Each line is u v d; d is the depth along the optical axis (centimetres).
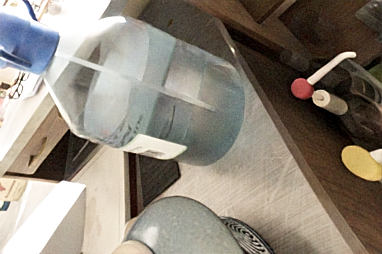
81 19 66.4
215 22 63.4
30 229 6.6
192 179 50.1
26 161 85.4
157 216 34.9
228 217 40.5
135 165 66.0
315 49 91.7
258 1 81.4
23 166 86.6
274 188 37.7
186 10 76.7
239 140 45.2
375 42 78.6
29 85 78.9
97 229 62.3
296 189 35.6
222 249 28.8
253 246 34.4
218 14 65.7
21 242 6.4
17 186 132.5
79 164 93.6
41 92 68.6
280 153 38.9
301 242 33.7
